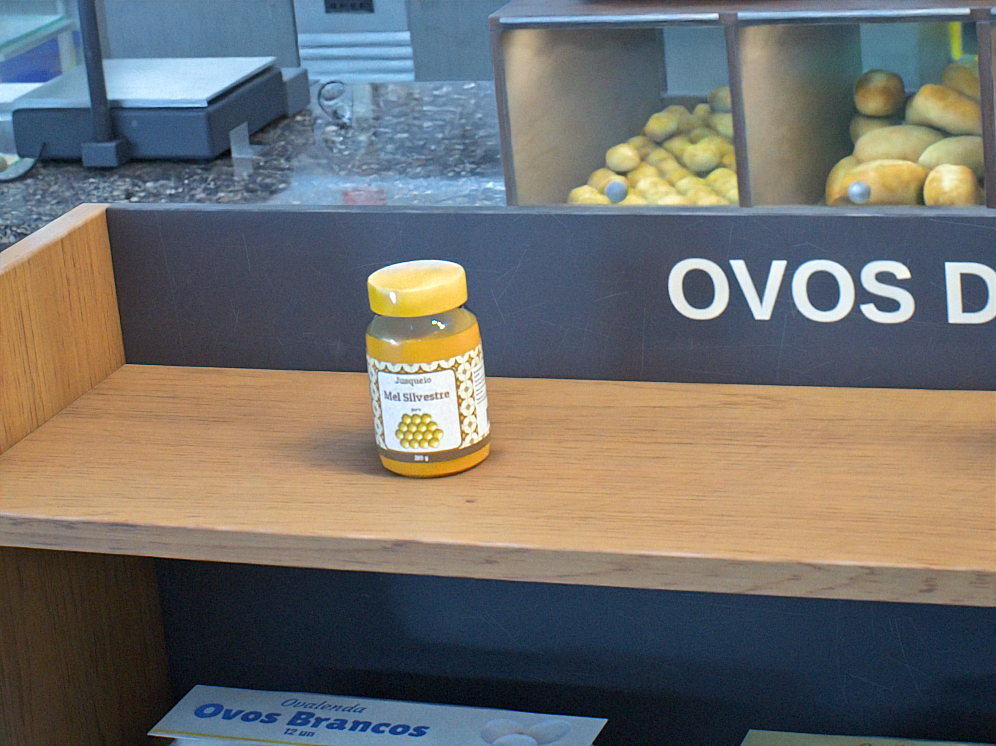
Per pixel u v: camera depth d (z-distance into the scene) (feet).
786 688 5.171
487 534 4.481
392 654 5.482
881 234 4.887
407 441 4.737
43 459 5.045
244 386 5.336
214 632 5.631
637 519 4.476
